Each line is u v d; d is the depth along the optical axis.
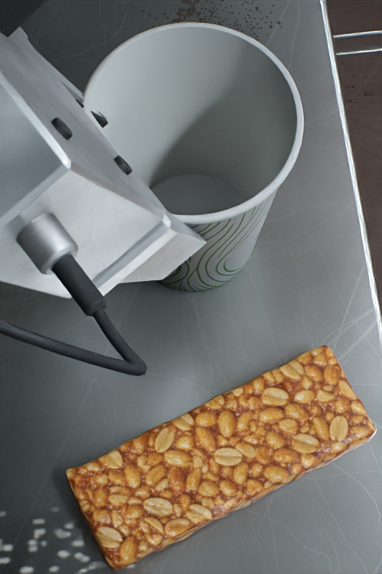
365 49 0.838
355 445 0.532
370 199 1.067
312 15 0.613
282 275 0.570
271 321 0.563
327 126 0.594
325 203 0.581
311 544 0.531
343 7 0.788
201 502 0.522
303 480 0.540
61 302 0.566
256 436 0.530
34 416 0.550
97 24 0.612
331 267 0.571
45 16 0.614
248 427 0.532
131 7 0.615
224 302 0.566
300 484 0.539
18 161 0.306
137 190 0.361
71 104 0.373
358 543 0.531
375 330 0.561
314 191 0.583
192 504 0.522
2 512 0.536
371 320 0.563
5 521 0.535
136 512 0.521
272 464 0.527
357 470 0.541
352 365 0.556
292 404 0.535
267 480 0.525
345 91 0.886
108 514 0.520
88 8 0.615
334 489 0.538
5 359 0.558
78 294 0.312
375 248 1.177
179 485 0.524
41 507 0.537
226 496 0.523
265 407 0.535
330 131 0.593
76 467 0.528
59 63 0.606
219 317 0.564
